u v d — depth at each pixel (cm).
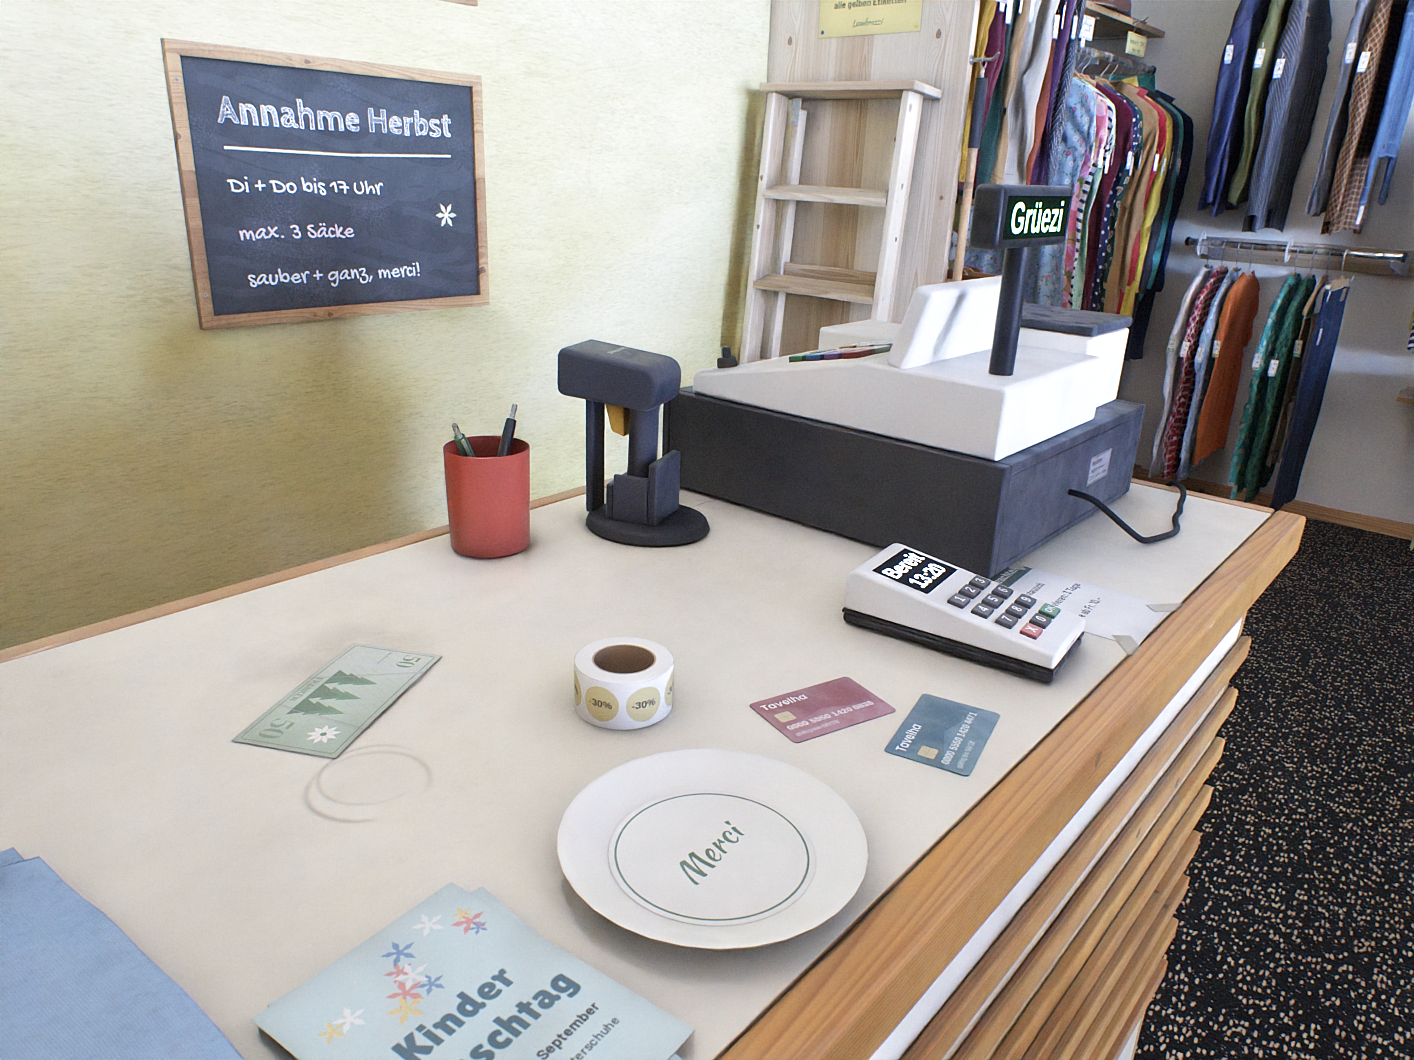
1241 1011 159.6
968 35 233.5
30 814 53.1
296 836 52.3
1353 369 379.4
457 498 87.5
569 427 248.5
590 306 243.5
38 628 166.8
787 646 75.4
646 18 233.7
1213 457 419.3
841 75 256.8
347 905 47.7
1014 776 60.1
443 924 45.9
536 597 81.8
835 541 97.1
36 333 155.7
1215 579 91.6
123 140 158.0
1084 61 353.6
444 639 74.1
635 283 253.3
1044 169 290.8
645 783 56.4
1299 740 238.8
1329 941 175.3
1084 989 92.5
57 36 148.0
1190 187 400.0
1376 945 174.9
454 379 218.3
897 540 93.6
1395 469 378.6
